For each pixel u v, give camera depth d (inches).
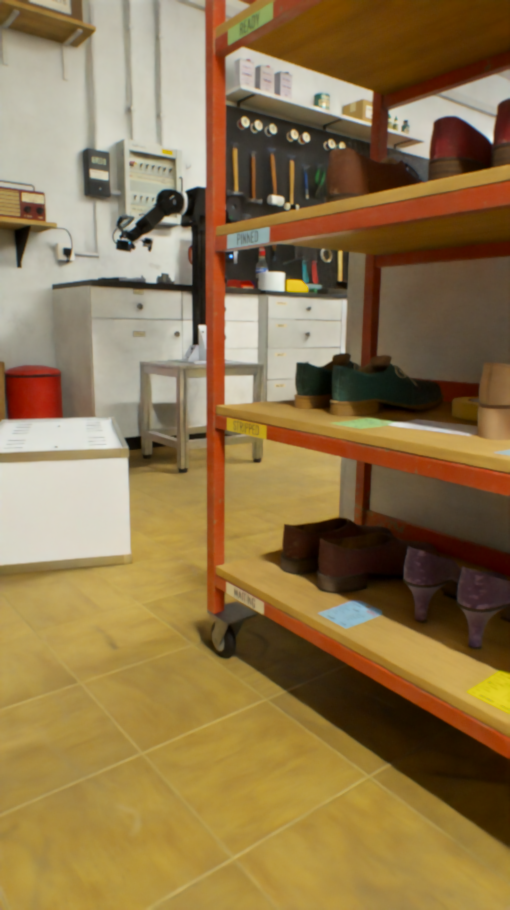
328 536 45.45
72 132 129.89
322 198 171.15
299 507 89.83
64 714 41.34
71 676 45.84
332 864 29.99
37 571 65.34
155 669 46.89
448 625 37.27
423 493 54.44
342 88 170.69
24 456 62.68
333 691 44.31
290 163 162.09
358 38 39.15
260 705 42.56
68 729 39.80
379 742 38.90
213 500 45.15
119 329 121.52
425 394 41.92
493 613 33.71
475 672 32.18
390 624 37.32
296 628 39.20
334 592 41.76
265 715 41.47
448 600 40.73
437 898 28.26
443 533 49.16
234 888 28.66
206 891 28.49
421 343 52.89
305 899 28.14
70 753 37.57
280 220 36.37
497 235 39.70
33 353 132.35
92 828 31.98
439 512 53.31
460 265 49.16
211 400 43.93
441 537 49.04
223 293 42.78
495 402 30.79
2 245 125.28
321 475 109.61
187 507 89.17
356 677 46.12
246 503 91.56
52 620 54.50
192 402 134.17
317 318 153.64
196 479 105.45
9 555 64.24
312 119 162.92
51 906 27.66
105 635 51.96
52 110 126.86
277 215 36.53
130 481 103.78
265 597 41.60
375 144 49.52
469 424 36.25
